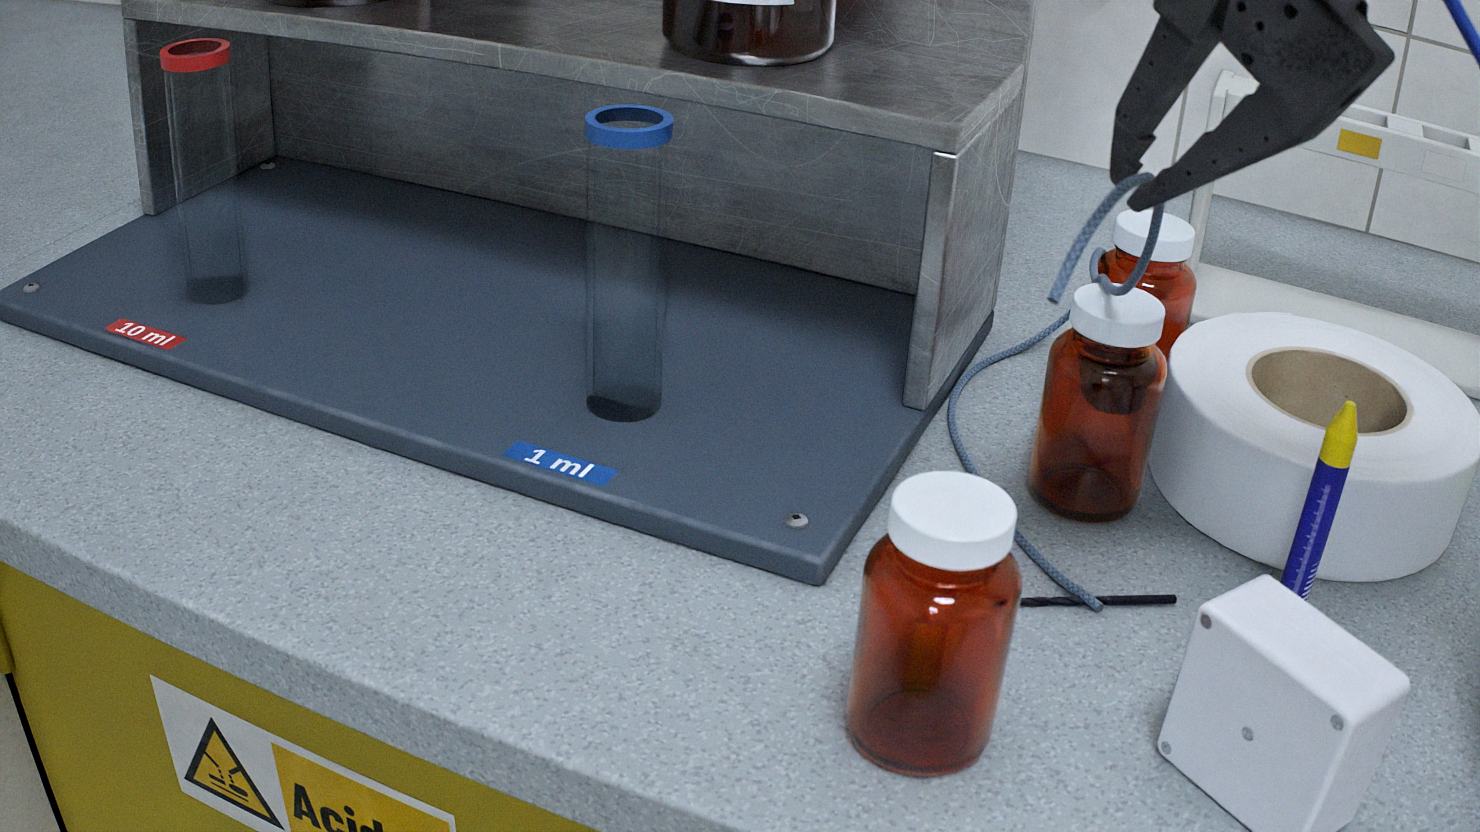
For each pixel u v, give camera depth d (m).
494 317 0.708
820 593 0.549
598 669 0.502
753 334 0.707
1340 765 0.404
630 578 0.551
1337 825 0.433
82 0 1.346
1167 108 0.432
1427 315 0.819
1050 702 0.498
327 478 0.598
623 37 0.667
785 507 0.575
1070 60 0.972
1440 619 0.547
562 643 0.514
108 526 0.556
